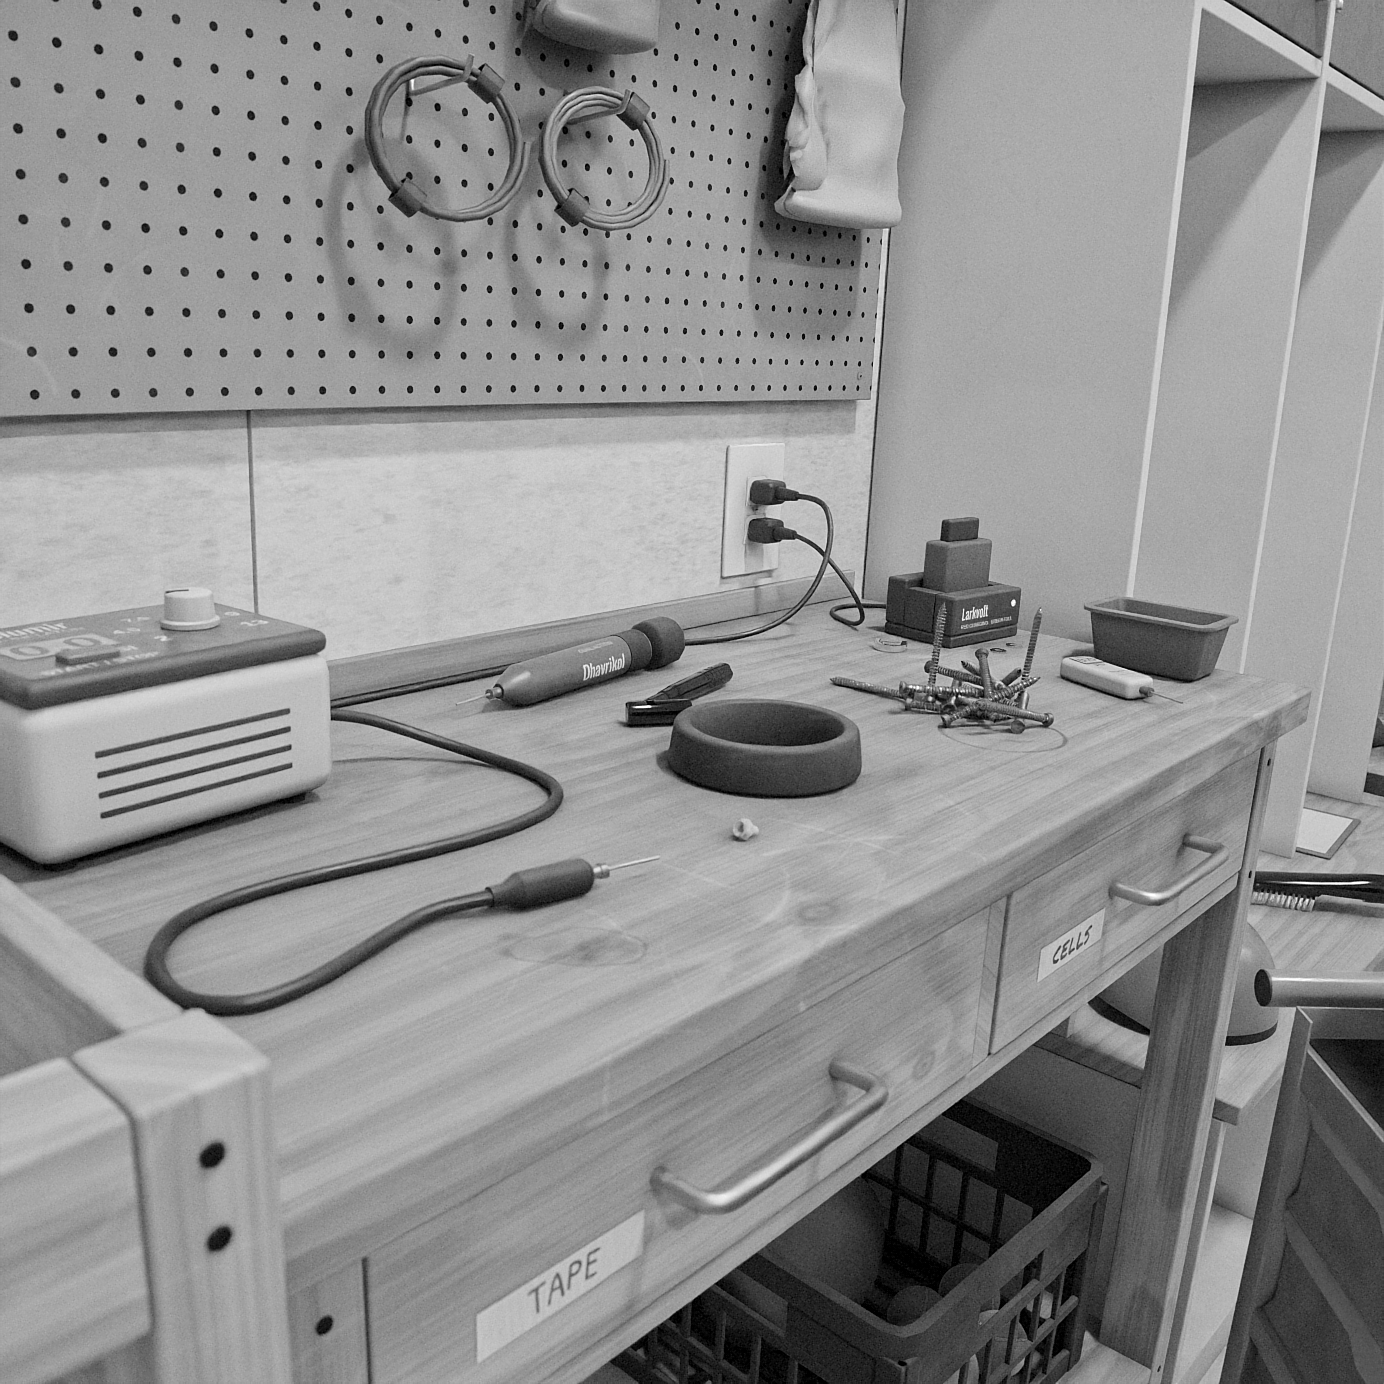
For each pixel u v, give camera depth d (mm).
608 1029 551
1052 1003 928
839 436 1441
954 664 1206
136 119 794
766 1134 677
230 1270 337
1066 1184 1336
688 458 1267
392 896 670
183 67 808
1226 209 1544
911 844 770
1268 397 1550
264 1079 333
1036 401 1348
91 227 788
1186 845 1065
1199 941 1245
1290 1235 905
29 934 393
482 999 571
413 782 837
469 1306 533
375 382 963
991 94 1321
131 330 821
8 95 737
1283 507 1919
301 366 915
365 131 881
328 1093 495
